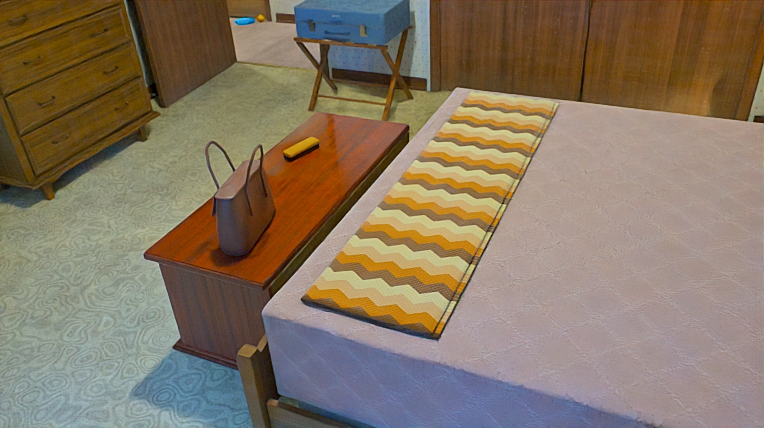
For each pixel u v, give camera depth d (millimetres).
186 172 3578
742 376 1367
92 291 2727
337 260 1754
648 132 2339
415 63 4327
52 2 3151
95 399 2223
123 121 3700
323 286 1662
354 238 1838
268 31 5719
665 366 1402
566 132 2372
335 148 2589
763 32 3386
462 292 1643
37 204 3365
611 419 1319
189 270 1991
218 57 4795
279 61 5039
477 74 4201
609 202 1961
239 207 1935
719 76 3646
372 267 1724
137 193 3409
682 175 2073
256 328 2036
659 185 2029
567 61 3916
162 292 2697
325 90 4486
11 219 3252
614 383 1365
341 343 1553
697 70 3677
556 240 1811
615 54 3818
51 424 2141
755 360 1402
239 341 2113
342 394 1653
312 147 2570
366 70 4512
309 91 4486
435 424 1565
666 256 1725
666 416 1286
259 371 1710
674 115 2435
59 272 2853
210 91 4581
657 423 1279
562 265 1715
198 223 2173
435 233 1842
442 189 2046
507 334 1508
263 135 3927
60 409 2193
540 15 3840
